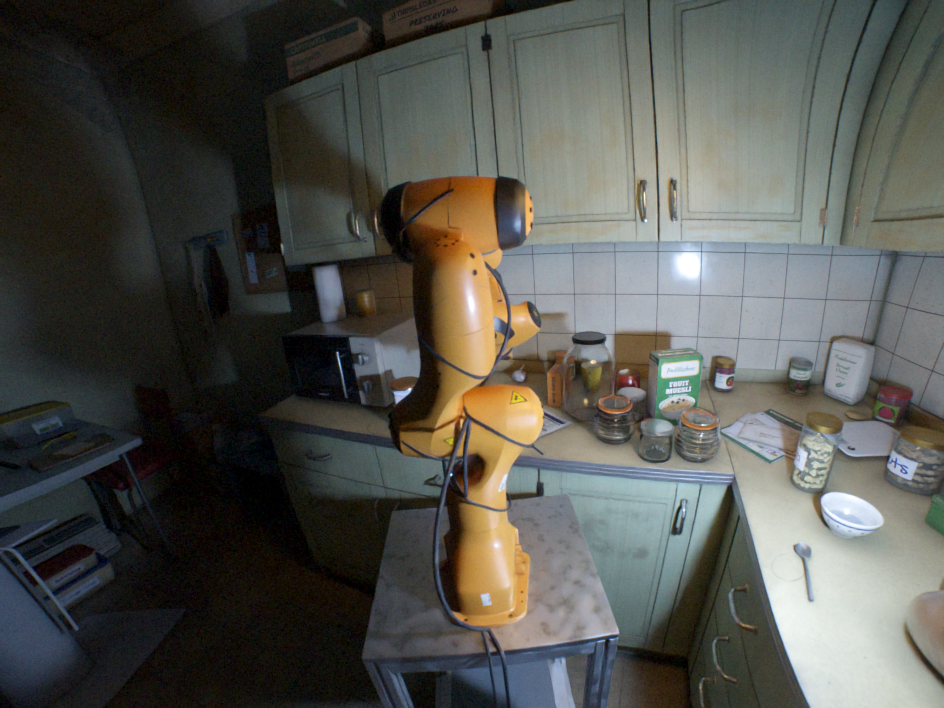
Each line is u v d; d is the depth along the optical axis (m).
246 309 2.147
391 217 0.525
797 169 0.852
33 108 1.800
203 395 2.628
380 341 1.351
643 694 1.136
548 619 0.639
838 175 0.820
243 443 2.164
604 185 1.039
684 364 1.069
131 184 2.135
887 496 0.721
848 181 0.816
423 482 1.244
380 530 1.421
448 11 1.033
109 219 2.044
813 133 0.810
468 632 0.626
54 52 1.797
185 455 2.405
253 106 1.691
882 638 0.484
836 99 0.775
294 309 2.005
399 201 0.521
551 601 0.675
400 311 1.772
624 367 1.494
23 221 1.758
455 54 1.040
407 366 1.518
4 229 1.715
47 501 1.858
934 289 0.921
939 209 0.594
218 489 2.396
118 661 1.342
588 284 1.454
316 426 1.327
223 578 1.717
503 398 0.632
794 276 1.185
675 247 1.304
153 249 2.301
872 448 0.851
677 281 1.339
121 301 2.136
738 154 0.890
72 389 1.923
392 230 0.530
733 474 0.882
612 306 1.450
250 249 1.976
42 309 1.811
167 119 1.917
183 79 1.785
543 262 1.485
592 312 1.483
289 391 2.230
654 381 1.103
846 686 0.438
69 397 1.913
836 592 0.545
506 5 1.110
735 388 1.315
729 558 0.858
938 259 0.915
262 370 2.263
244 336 2.228
